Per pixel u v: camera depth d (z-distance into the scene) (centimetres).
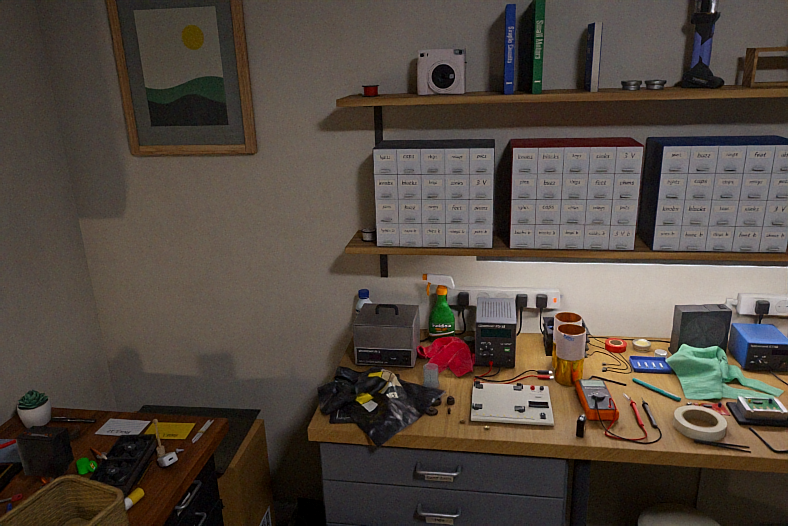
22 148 186.2
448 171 168.4
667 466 206.6
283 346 215.5
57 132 201.1
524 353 185.5
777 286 181.9
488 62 174.8
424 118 182.6
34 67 190.5
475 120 180.5
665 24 164.6
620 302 191.1
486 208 170.0
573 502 151.4
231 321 215.6
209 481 176.2
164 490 148.5
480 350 176.4
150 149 196.9
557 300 190.3
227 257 207.8
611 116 174.2
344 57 180.7
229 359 220.8
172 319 219.2
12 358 183.9
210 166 198.3
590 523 218.7
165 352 224.2
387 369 179.0
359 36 178.1
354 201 194.3
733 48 163.9
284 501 237.6
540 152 162.9
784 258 160.7
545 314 196.3
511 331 173.0
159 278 214.7
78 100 198.2
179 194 203.2
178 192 203.0
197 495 169.3
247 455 203.2
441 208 172.0
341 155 190.2
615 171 161.4
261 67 185.5
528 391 162.6
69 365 209.0
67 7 189.1
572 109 175.2
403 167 170.0
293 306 209.8
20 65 184.8
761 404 149.6
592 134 176.5
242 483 199.4
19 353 186.6
